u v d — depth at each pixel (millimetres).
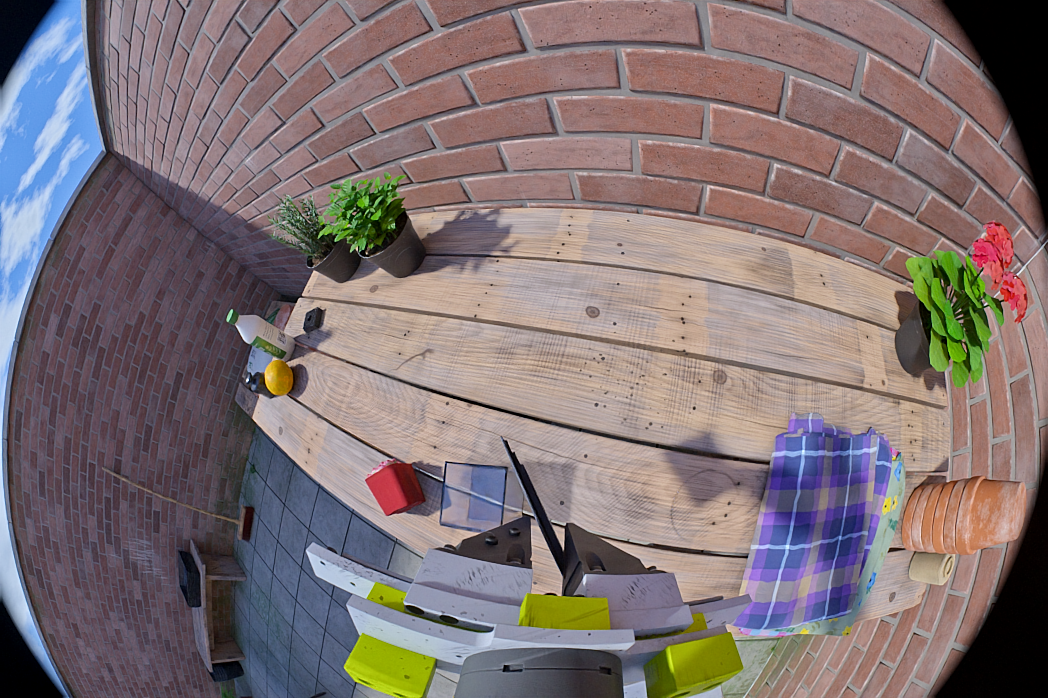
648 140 360
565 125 390
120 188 608
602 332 435
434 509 413
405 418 491
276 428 606
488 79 343
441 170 561
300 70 332
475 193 604
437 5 226
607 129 371
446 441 451
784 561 189
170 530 1035
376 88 383
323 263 617
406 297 598
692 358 375
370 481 398
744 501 271
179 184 761
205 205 927
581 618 70
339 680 883
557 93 341
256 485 1692
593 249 495
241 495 1725
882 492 135
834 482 199
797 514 207
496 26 253
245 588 1358
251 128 474
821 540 175
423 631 67
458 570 98
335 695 820
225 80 311
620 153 404
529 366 454
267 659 1009
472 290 546
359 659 61
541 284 502
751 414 311
